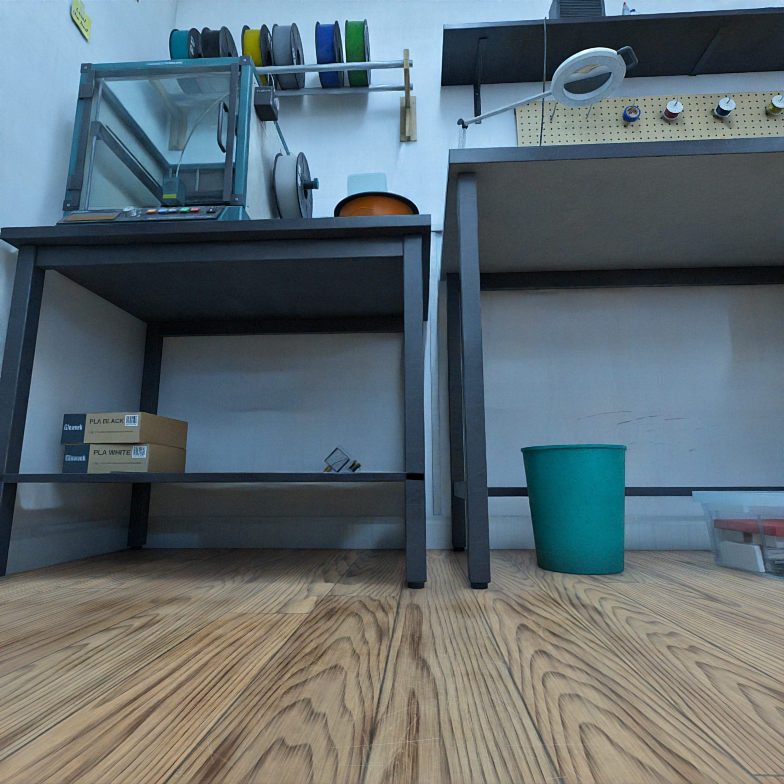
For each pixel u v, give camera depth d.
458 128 1.823
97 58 1.490
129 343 1.634
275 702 0.464
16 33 1.189
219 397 1.688
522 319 1.680
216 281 1.347
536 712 0.442
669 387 1.613
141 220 1.139
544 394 1.630
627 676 0.523
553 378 1.638
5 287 1.148
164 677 0.524
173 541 1.594
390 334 1.695
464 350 1.036
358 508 1.596
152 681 0.514
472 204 1.094
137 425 1.222
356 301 1.498
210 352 1.718
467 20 1.904
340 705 0.457
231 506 1.619
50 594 0.922
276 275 1.309
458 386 1.569
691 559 1.318
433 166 1.801
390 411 1.647
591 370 1.636
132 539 1.538
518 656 0.585
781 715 0.435
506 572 1.134
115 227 1.098
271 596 0.900
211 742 0.392
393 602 0.852
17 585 1.005
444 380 1.657
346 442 1.637
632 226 1.349
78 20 1.404
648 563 1.255
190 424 1.676
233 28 1.956
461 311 1.057
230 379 1.697
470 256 1.073
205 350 1.721
